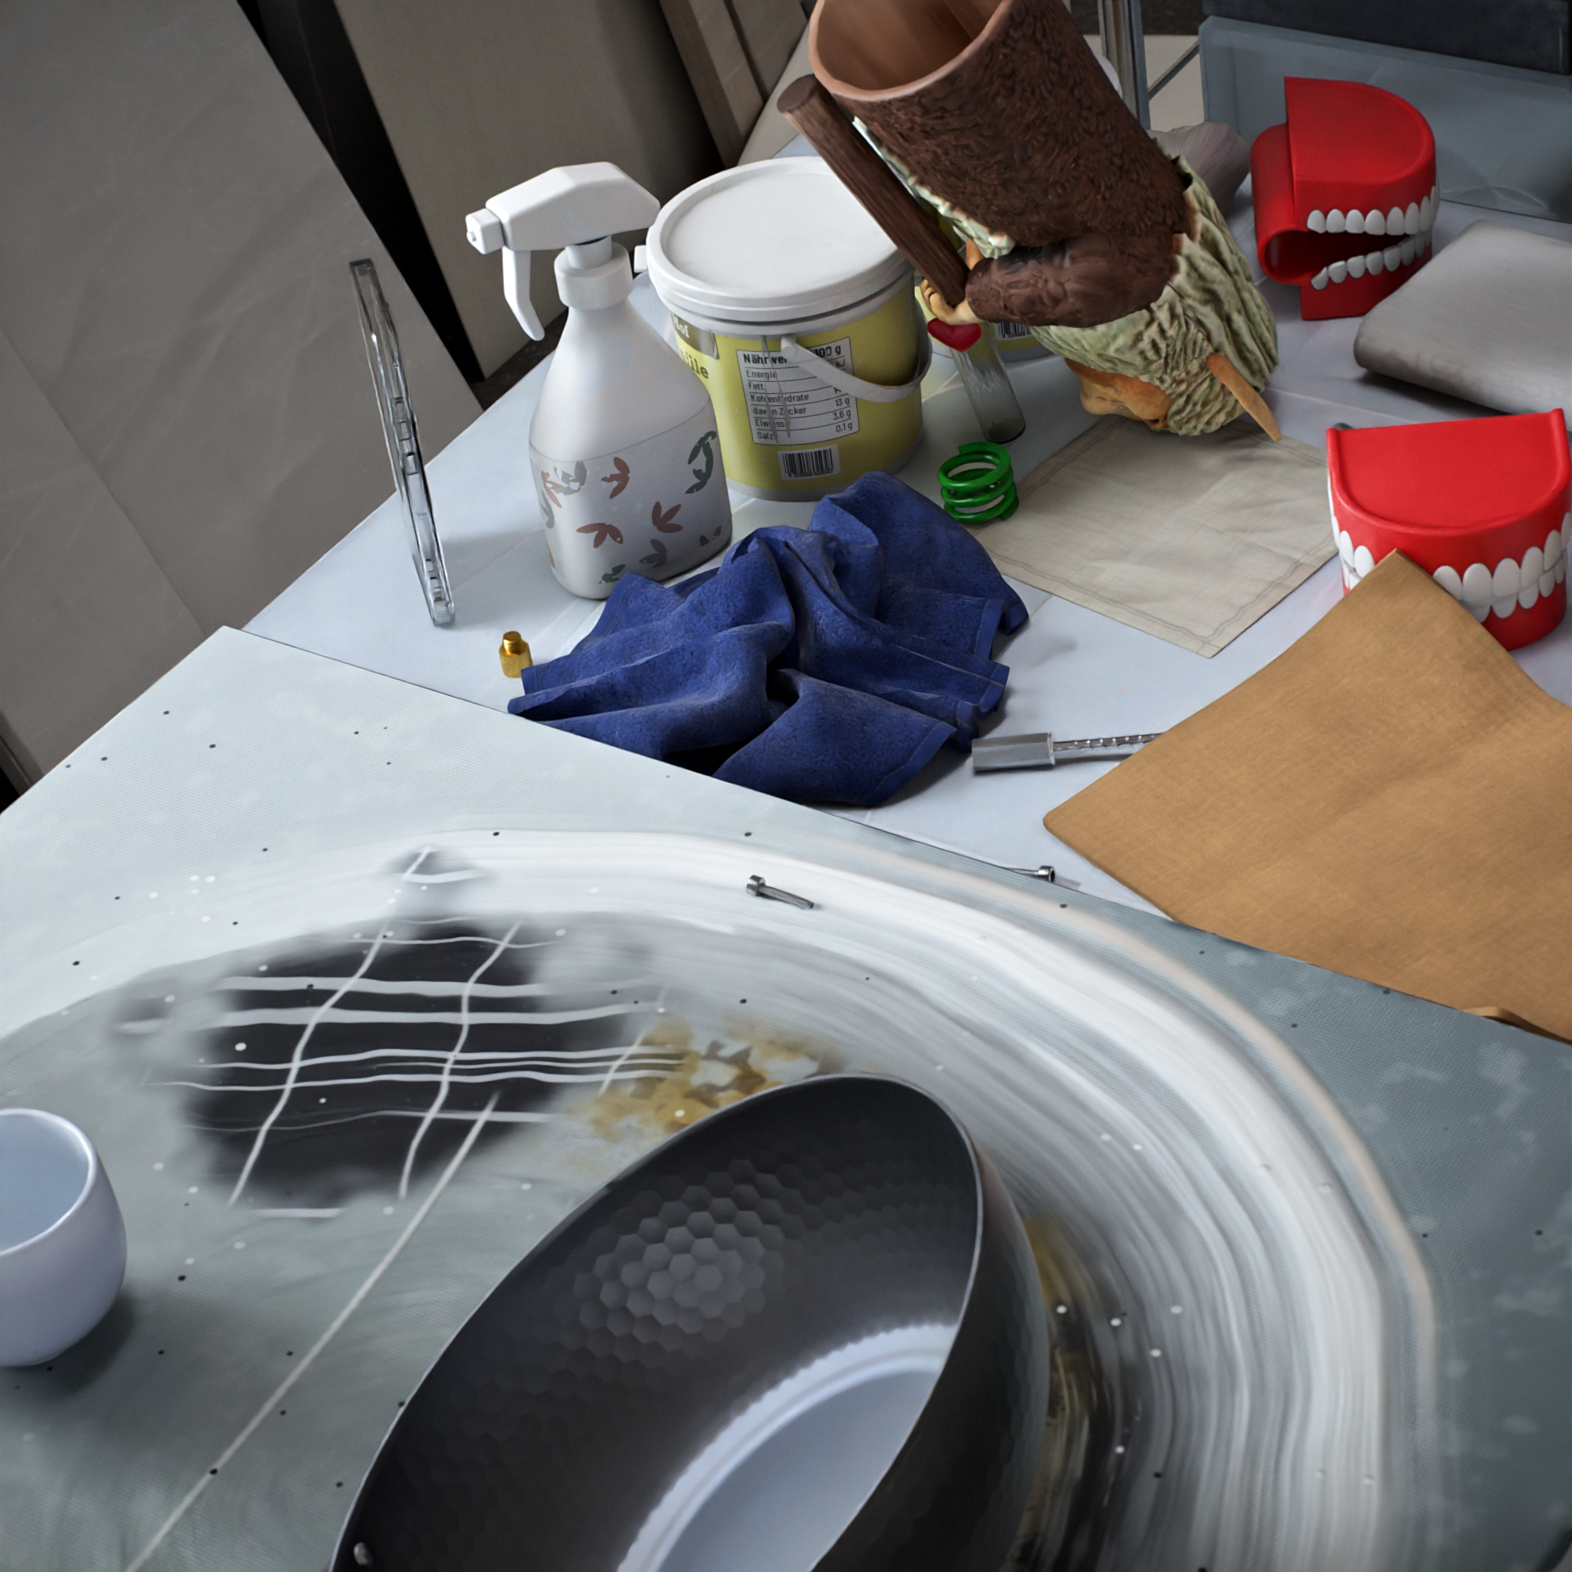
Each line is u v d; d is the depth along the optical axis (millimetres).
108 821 1851
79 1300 1543
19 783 3251
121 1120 1686
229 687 1921
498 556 2057
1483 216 2196
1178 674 1909
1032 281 1933
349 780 1852
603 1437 1472
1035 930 1707
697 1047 1676
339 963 1748
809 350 2002
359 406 3532
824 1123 1433
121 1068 1712
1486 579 1856
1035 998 1674
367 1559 1419
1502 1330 1497
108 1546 1499
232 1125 1675
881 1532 1227
